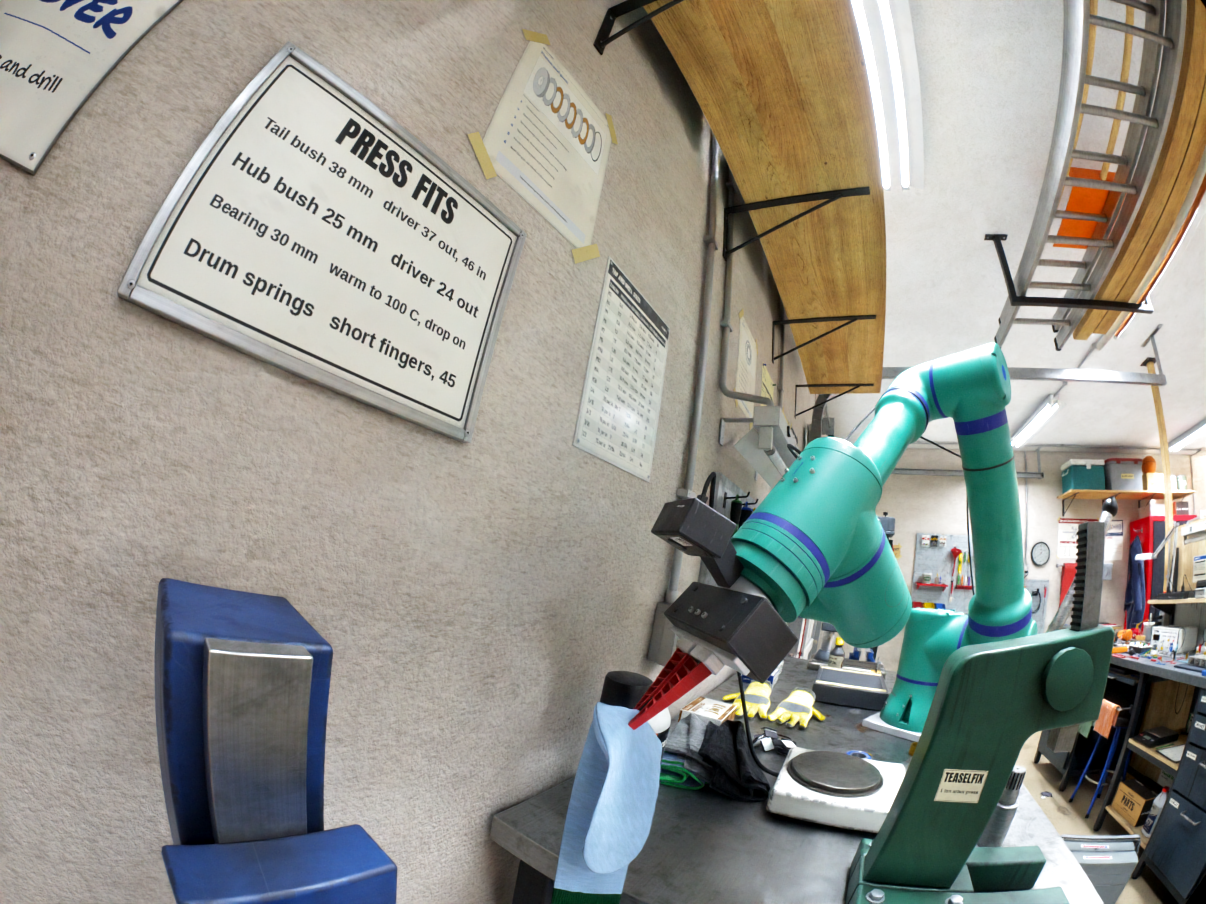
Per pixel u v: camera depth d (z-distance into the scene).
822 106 0.711
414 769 0.343
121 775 0.125
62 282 0.123
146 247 0.164
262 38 0.193
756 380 1.372
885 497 4.128
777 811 0.446
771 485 1.292
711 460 0.995
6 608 0.084
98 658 0.138
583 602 0.579
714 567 0.364
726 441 1.091
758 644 0.295
